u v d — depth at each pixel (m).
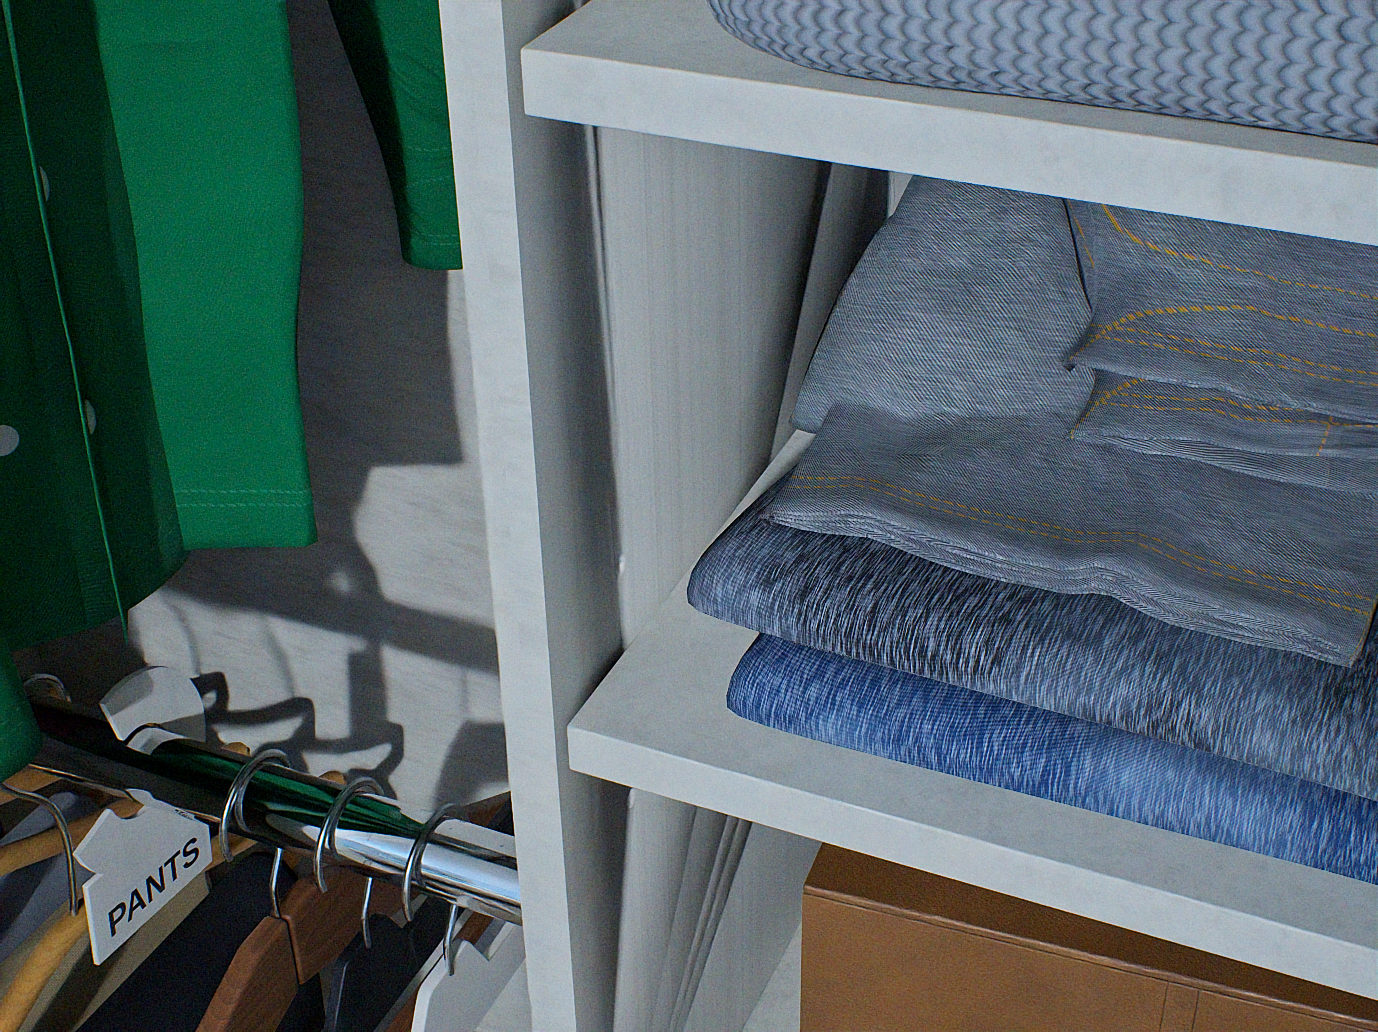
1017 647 0.540
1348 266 0.588
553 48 0.490
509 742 0.624
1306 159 0.423
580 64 0.486
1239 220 0.436
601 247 0.569
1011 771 0.553
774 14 0.440
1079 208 0.623
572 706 0.622
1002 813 0.574
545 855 0.645
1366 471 0.561
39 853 0.962
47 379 0.722
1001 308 0.619
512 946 0.859
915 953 0.663
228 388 0.781
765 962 0.897
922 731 0.563
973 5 0.419
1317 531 0.552
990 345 0.613
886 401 0.616
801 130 0.470
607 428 0.601
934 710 0.565
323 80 0.998
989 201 0.640
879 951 0.669
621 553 0.632
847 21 0.432
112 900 0.821
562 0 0.514
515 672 0.606
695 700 0.622
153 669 0.814
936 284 0.632
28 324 0.708
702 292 0.649
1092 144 0.441
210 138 0.732
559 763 0.622
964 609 0.552
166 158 0.735
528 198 0.520
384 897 0.910
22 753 0.690
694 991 0.806
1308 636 0.520
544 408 0.556
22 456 0.727
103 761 0.807
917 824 0.571
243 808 0.782
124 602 0.775
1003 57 0.423
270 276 0.758
